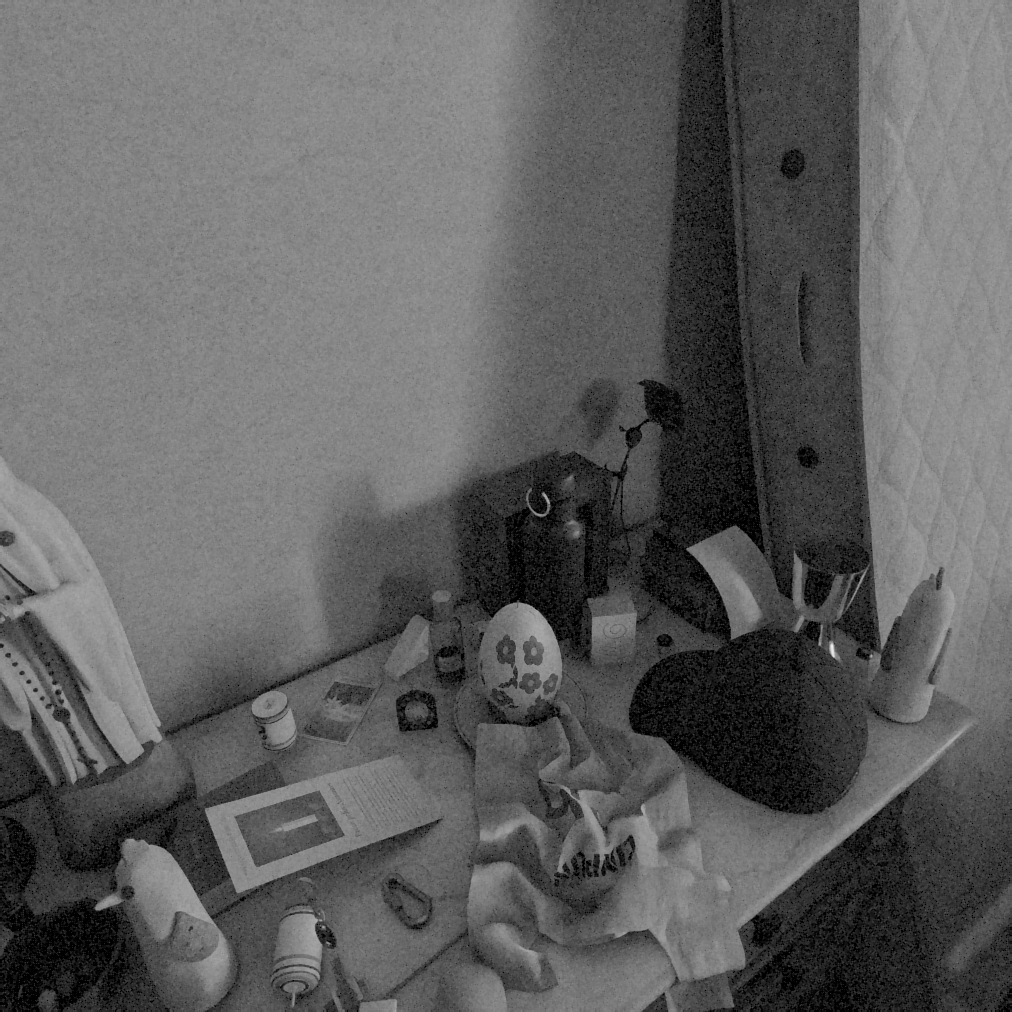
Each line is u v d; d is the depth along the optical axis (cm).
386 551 93.9
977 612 104.1
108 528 73.0
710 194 98.4
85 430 67.9
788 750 69.0
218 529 79.6
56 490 68.8
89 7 55.4
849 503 89.7
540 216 85.2
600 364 100.6
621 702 86.4
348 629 96.0
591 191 87.6
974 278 89.2
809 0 72.1
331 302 75.7
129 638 79.3
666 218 95.9
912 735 80.4
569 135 82.7
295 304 73.7
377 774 77.6
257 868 63.8
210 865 66.5
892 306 80.9
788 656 73.4
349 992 57.4
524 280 87.7
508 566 90.9
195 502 76.8
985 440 98.1
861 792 74.6
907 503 89.7
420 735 83.5
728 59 81.5
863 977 119.0
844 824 71.6
